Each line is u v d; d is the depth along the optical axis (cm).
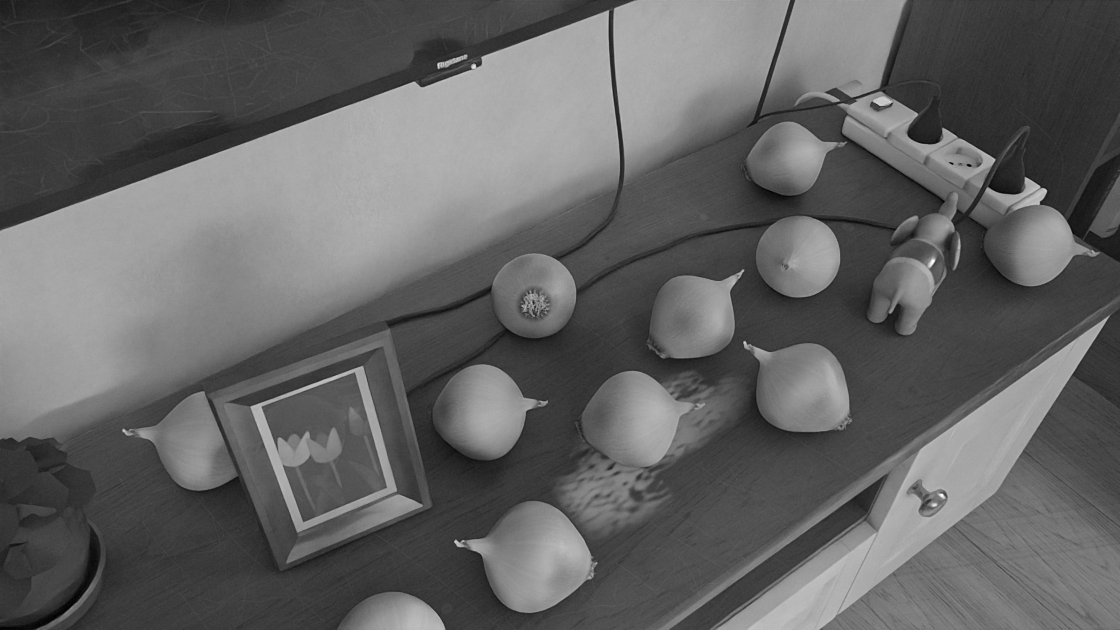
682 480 79.2
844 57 126.5
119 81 61.1
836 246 90.0
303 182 86.3
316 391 67.5
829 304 93.4
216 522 76.3
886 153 107.9
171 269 83.7
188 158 67.4
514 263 86.9
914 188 105.8
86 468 79.8
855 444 81.9
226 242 85.4
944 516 115.8
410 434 71.8
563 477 79.4
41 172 61.8
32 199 62.5
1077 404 148.1
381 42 70.9
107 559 74.0
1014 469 139.8
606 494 78.3
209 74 64.4
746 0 107.4
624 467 80.0
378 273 99.3
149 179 77.0
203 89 64.8
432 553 74.5
